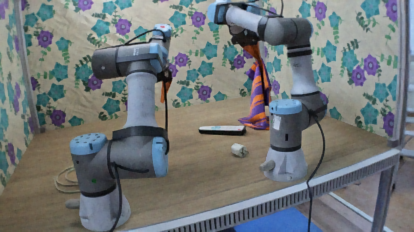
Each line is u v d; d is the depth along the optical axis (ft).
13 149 3.428
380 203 3.408
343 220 6.143
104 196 2.166
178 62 5.393
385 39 3.129
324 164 2.931
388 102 3.262
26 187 2.869
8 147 3.248
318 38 4.280
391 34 3.029
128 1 4.838
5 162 3.047
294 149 2.672
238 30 3.609
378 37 3.223
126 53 2.346
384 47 3.169
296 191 2.533
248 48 3.967
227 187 2.701
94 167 2.073
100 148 2.103
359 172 2.793
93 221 2.135
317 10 4.161
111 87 5.082
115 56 2.345
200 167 3.141
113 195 2.221
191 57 5.454
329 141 3.476
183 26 5.269
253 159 3.218
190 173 3.027
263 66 4.153
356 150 3.150
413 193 6.598
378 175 7.754
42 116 4.761
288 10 4.833
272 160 2.733
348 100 3.925
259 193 2.551
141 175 2.117
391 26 3.003
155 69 2.396
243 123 4.354
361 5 3.357
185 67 5.459
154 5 5.006
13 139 3.498
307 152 3.250
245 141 3.732
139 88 2.269
